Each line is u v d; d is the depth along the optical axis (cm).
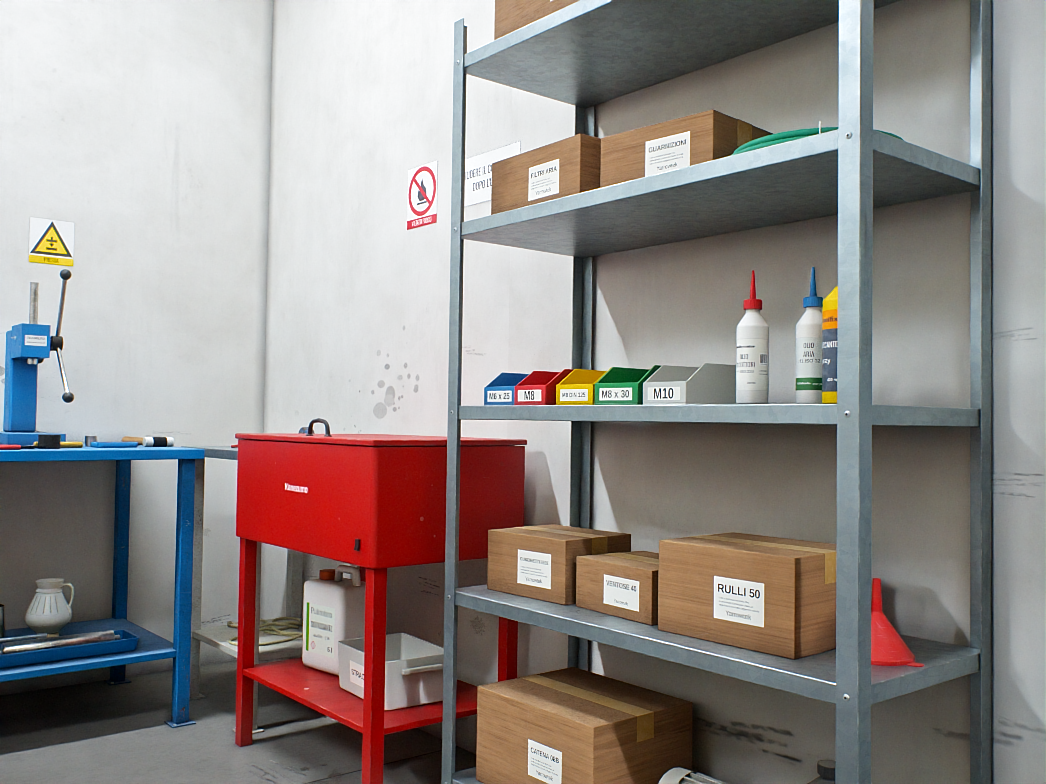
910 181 161.7
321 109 352.6
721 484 209.0
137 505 350.2
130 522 348.6
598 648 236.0
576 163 196.1
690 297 217.2
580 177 195.3
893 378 179.4
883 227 181.9
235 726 293.0
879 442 181.2
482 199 276.9
